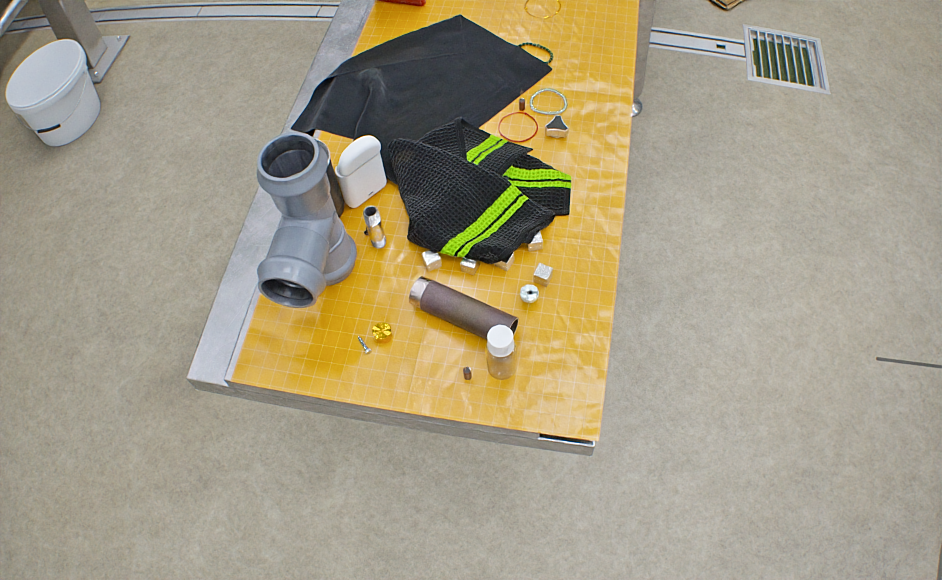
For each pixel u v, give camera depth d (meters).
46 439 1.856
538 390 0.948
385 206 1.103
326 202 0.918
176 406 1.894
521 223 1.056
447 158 1.089
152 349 1.982
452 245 1.020
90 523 1.735
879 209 2.085
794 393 1.819
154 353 1.975
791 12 2.542
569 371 0.958
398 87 1.222
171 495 1.772
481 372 0.965
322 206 0.907
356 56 1.257
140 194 2.262
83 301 2.074
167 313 2.037
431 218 1.035
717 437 1.778
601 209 1.080
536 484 1.750
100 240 2.183
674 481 1.731
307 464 1.802
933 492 1.647
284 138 0.876
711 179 2.164
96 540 1.712
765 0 2.578
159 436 1.853
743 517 1.673
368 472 1.786
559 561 1.655
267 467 1.802
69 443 1.849
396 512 1.733
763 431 1.776
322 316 1.017
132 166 2.326
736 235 2.063
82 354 1.985
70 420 1.883
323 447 1.823
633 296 1.985
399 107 1.199
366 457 1.805
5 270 2.154
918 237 2.028
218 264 2.108
